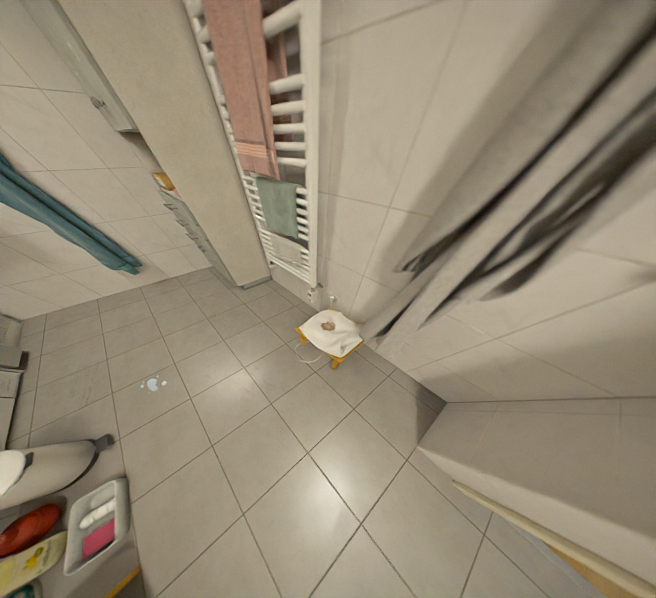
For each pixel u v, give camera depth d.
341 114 0.433
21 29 0.682
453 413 0.802
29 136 0.836
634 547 0.268
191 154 0.780
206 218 0.995
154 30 0.543
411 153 0.387
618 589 0.538
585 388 0.438
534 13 0.219
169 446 0.774
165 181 1.047
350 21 0.328
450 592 0.531
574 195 0.221
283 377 1.006
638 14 0.138
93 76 0.577
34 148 0.863
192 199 0.896
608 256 0.293
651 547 0.247
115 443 0.779
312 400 0.919
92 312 1.359
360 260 0.708
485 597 0.526
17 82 0.742
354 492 0.680
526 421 0.514
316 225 0.685
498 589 0.536
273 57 0.417
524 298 0.409
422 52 0.294
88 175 1.011
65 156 0.927
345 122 0.438
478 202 0.254
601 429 0.376
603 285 0.316
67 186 0.996
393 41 0.308
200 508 0.645
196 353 1.111
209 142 0.786
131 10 0.504
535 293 0.389
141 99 0.613
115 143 0.988
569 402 0.474
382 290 0.729
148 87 0.605
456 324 0.582
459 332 0.594
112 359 1.073
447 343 0.662
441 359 0.743
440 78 0.298
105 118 0.871
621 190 0.186
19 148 0.842
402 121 0.365
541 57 0.232
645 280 0.283
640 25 0.138
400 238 0.530
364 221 0.580
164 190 1.110
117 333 1.216
